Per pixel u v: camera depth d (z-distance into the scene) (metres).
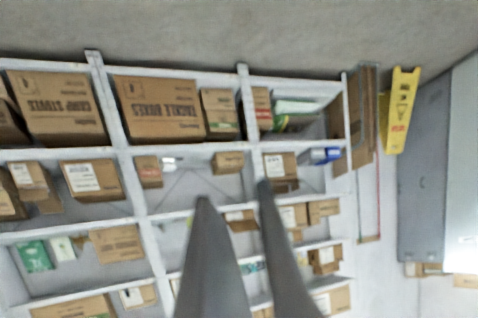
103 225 1.664
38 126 1.460
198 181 2.239
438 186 2.713
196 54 1.639
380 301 3.494
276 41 1.648
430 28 1.779
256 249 2.595
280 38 1.629
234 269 0.066
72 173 1.614
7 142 1.607
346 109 2.191
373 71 2.100
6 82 1.436
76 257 1.894
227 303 0.058
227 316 0.058
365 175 2.949
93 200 1.782
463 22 1.777
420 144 2.759
